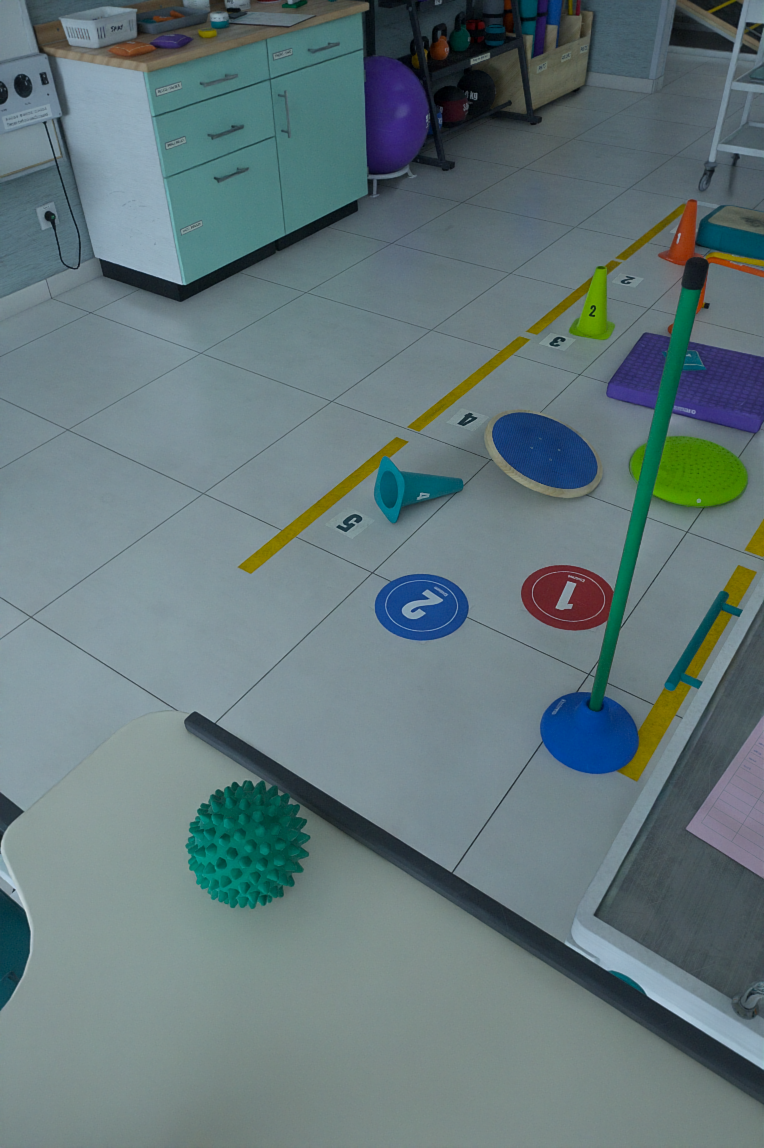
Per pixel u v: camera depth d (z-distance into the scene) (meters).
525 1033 0.434
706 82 5.704
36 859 0.513
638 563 2.175
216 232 3.320
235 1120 0.408
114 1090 0.419
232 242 3.410
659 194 4.150
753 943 0.603
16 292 3.303
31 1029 0.441
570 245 3.710
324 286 3.460
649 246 3.681
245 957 0.466
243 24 3.198
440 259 3.633
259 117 3.278
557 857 1.580
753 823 0.672
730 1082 0.412
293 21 3.199
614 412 2.705
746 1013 0.553
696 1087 0.414
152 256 3.310
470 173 4.449
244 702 1.870
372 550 2.238
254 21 3.218
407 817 1.649
